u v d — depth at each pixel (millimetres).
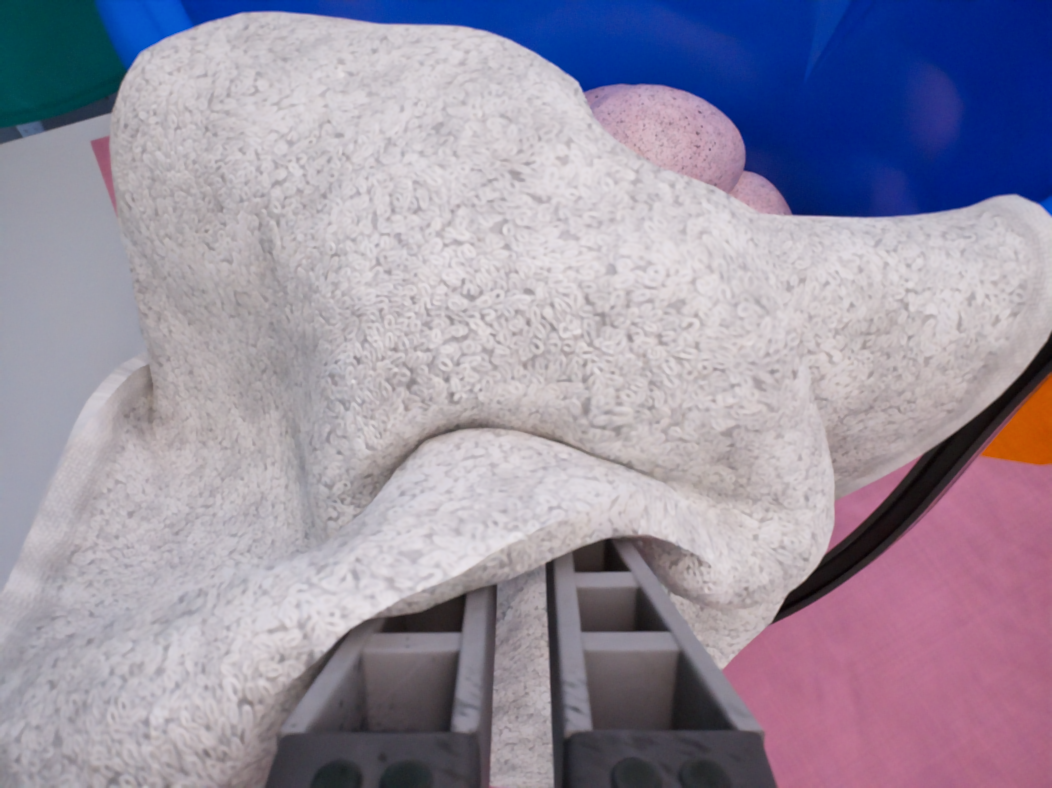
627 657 94
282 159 125
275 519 156
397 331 113
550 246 109
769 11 340
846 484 185
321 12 294
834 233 136
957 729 363
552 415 118
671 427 116
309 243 122
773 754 354
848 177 346
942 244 138
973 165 267
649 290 108
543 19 368
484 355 111
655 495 112
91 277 447
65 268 449
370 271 114
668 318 108
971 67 272
